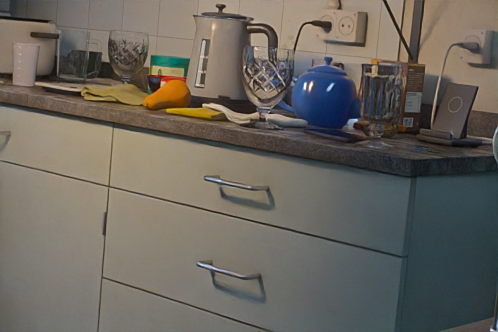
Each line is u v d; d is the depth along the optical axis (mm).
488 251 2136
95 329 2451
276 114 2361
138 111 2333
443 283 2028
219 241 2195
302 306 2061
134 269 2361
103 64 3259
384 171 1908
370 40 2642
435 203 1966
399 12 2585
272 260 2106
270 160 2102
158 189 2305
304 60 2775
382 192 1935
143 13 3155
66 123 2495
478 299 2134
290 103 2796
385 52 2614
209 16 2493
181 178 2260
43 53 3077
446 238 2012
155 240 2316
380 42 2623
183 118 2261
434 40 2533
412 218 1918
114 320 2408
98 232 2434
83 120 2456
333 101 2298
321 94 2297
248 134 2110
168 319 2297
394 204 1919
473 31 2426
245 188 2087
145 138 2327
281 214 2088
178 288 2275
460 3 2486
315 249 2037
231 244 2174
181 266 2268
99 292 2438
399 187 1911
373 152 1923
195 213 2237
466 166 2004
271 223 2105
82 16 3330
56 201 2527
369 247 1957
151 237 2324
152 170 2316
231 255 2175
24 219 2607
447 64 2513
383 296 1940
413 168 1875
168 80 2638
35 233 2581
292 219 2070
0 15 3232
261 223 2131
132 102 2501
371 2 2636
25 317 2616
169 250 2289
